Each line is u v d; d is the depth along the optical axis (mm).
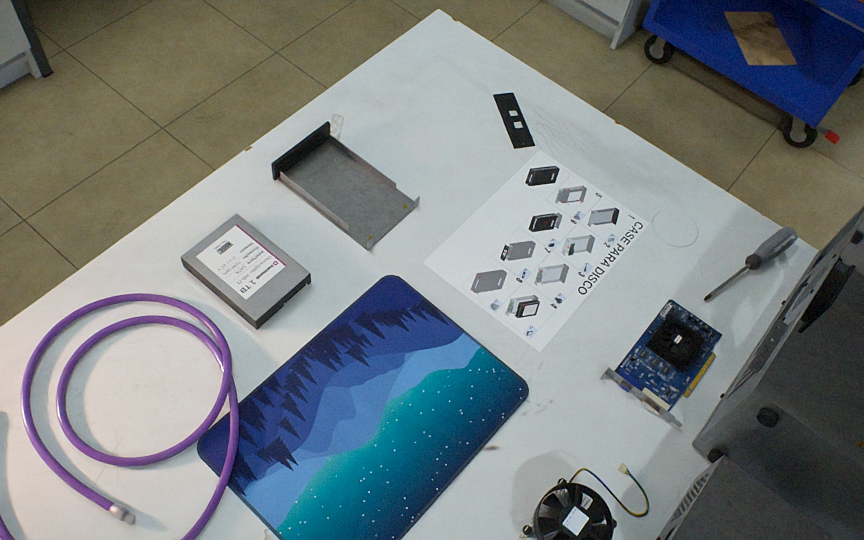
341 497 913
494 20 2621
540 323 1071
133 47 2382
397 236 1127
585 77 2514
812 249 1192
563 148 1254
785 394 1028
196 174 2144
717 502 870
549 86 1328
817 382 1043
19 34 2121
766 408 848
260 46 2440
